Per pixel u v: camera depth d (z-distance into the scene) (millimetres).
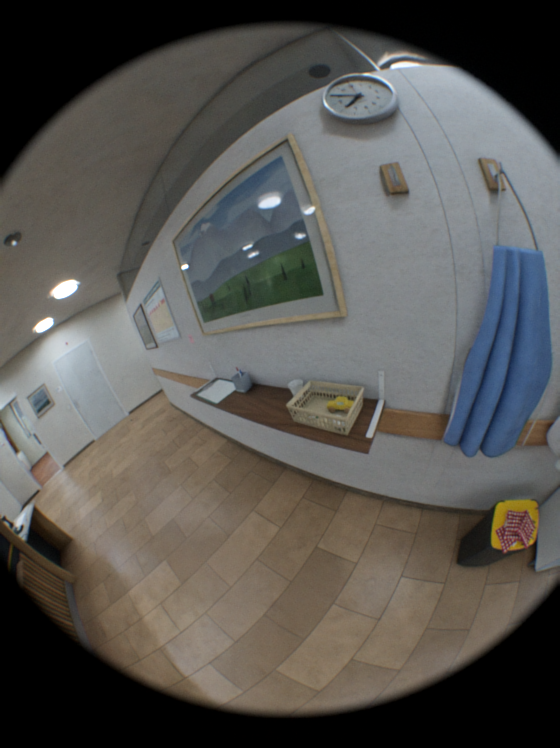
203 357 1470
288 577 746
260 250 697
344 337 707
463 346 449
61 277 1095
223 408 1031
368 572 653
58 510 986
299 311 751
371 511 1028
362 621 369
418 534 740
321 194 464
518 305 246
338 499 1201
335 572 717
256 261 736
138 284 1732
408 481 860
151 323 1943
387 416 738
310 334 790
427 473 755
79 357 2615
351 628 345
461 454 592
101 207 728
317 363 845
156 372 2932
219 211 685
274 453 1607
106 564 616
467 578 301
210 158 899
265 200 559
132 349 3723
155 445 2352
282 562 852
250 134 394
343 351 739
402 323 551
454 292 400
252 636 357
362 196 405
